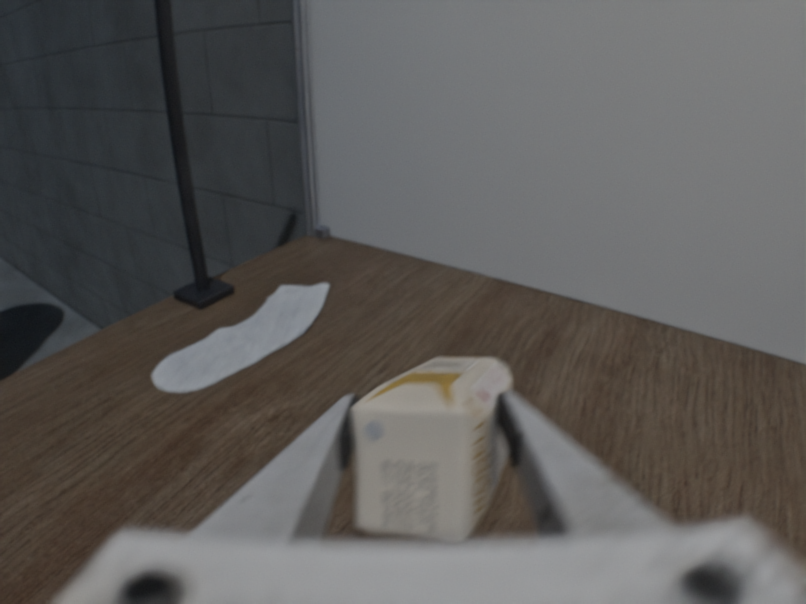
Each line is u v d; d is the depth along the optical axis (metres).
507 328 0.610
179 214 1.426
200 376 0.513
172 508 0.366
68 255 2.119
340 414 0.151
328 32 0.711
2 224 2.676
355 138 0.764
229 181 1.234
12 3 1.618
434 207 0.739
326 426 0.141
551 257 0.672
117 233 1.720
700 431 0.446
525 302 0.669
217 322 0.615
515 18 0.567
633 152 0.561
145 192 1.495
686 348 0.572
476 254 0.734
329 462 0.126
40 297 2.483
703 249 0.560
